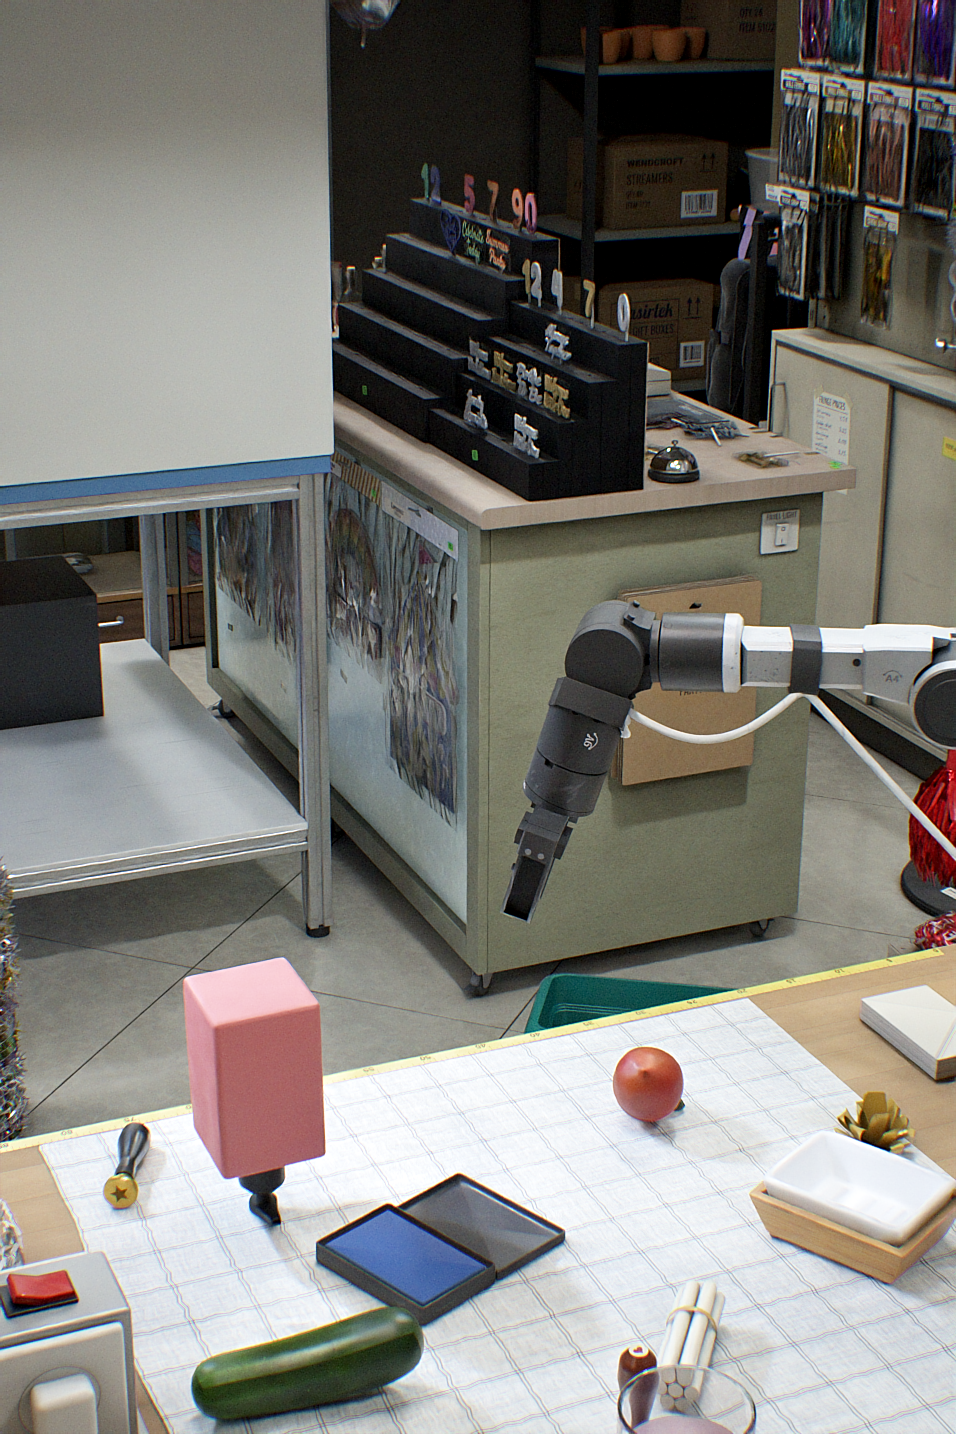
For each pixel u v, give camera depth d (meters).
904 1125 1.702
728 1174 1.654
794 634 1.586
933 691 1.545
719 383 5.198
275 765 4.819
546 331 3.587
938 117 4.336
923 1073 1.799
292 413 3.659
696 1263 1.546
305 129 3.509
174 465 3.607
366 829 4.217
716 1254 1.556
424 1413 1.392
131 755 4.240
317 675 3.863
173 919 4.100
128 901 4.171
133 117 3.395
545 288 3.812
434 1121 1.722
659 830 3.820
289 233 3.555
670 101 8.135
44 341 3.454
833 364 4.814
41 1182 1.640
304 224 3.560
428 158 7.831
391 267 4.263
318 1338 1.389
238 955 3.964
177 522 5.436
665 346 7.965
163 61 3.385
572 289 7.987
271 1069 1.521
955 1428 1.381
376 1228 1.558
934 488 4.554
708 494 3.576
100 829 3.907
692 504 3.570
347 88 7.629
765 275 5.041
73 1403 1.296
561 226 7.805
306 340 3.627
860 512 4.796
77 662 4.378
